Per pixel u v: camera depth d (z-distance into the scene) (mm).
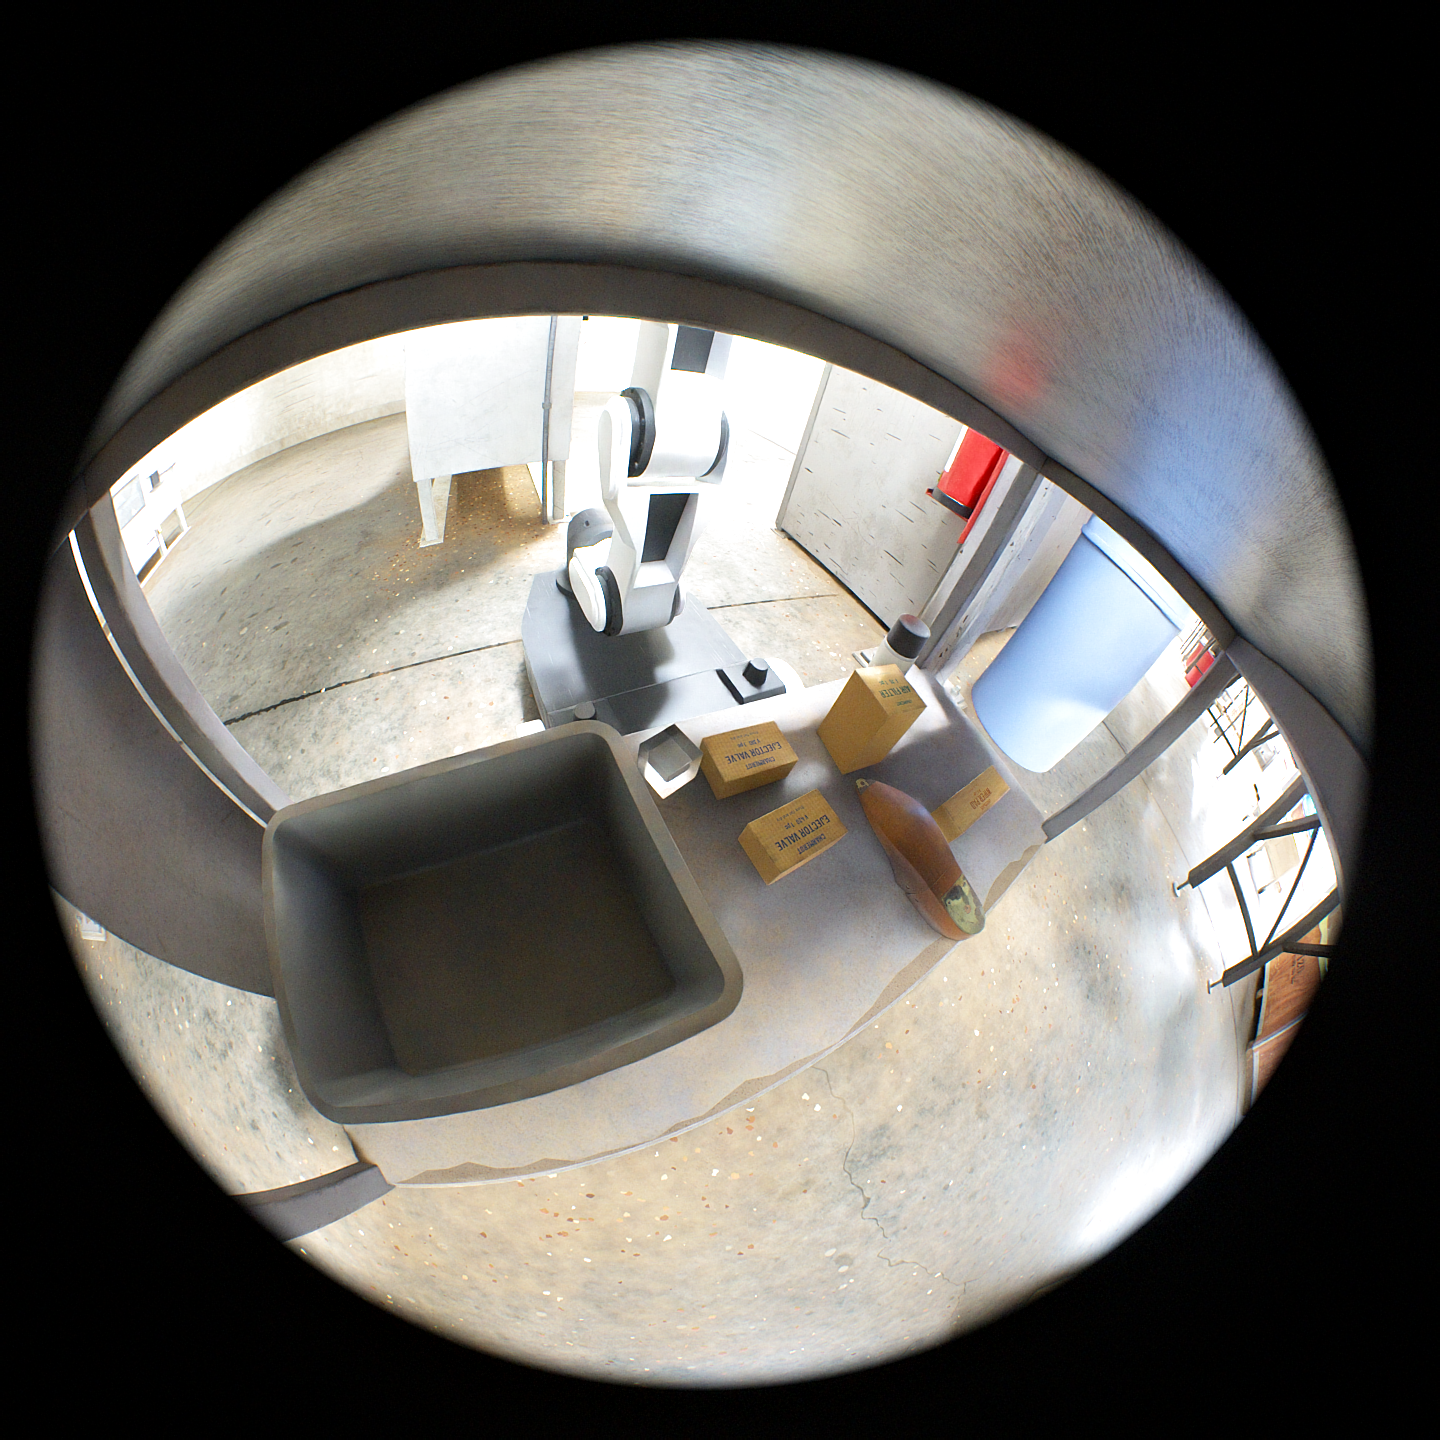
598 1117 283
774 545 1731
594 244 107
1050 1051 532
